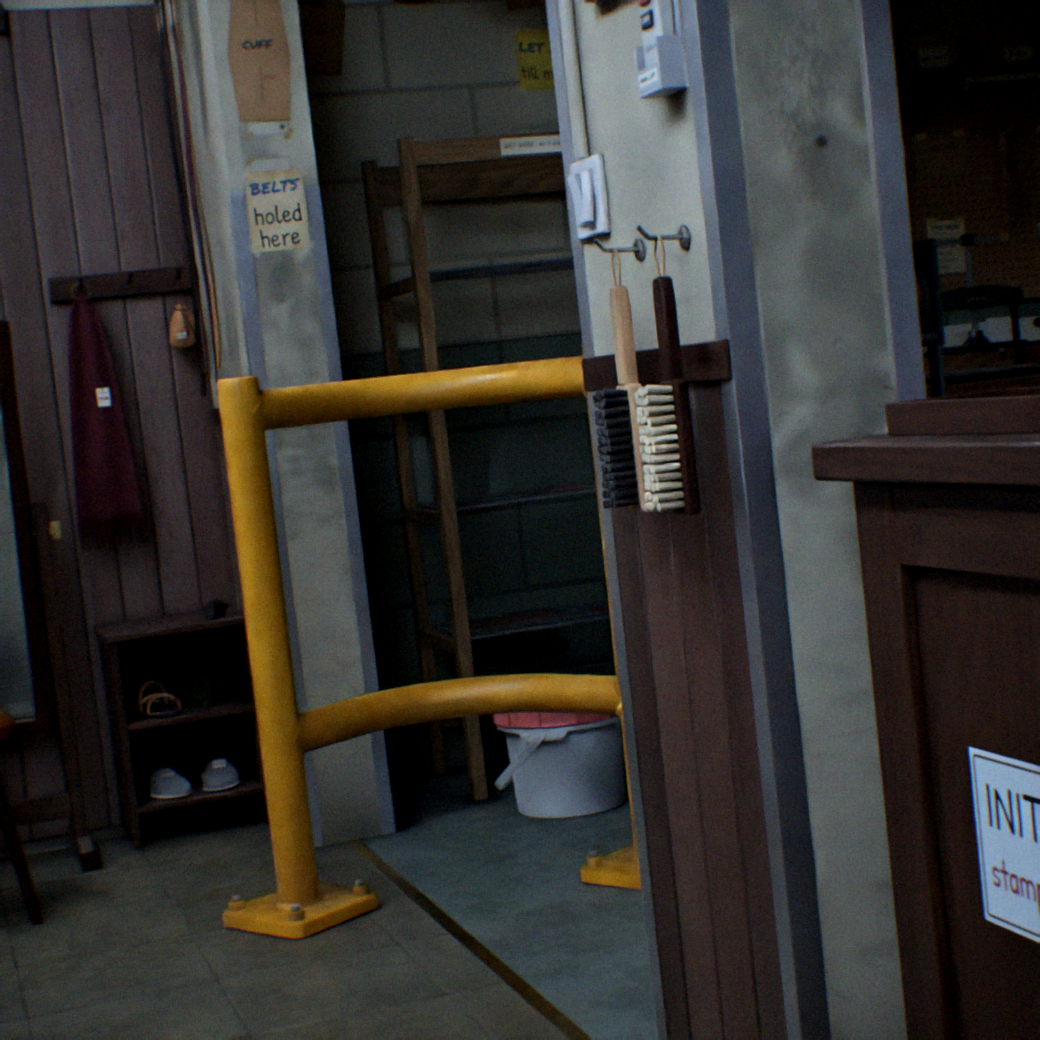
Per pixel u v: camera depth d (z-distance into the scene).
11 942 3.775
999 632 1.526
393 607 4.953
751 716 1.858
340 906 3.646
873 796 1.855
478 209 4.983
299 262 4.237
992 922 1.595
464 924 3.544
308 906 3.669
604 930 3.407
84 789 4.724
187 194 4.750
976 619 1.557
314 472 4.264
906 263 1.843
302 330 4.244
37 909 3.884
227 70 4.172
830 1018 1.849
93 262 4.685
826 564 1.830
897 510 1.633
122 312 4.711
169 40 4.716
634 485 1.964
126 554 4.735
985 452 1.449
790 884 1.829
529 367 3.761
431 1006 3.093
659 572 2.042
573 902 3.611
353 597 4.302
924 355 5.404
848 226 1.824
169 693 4.780
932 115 5.356
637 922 3.434
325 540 4.277
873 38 1.823
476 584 5.020
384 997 3.164
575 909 3.562
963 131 5.388
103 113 4.680
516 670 5.062
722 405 1.829
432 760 4.952
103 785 4.738
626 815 4.273
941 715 1.632
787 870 1.827
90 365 4.621
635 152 1.954
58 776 4.704
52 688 4.693
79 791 4.437
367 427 4.914
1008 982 1.583
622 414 1.958
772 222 1.800
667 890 2.142
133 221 4.711
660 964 2.195
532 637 5.073
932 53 5.154
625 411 1.957
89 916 3.904
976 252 5.414
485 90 4.978
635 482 1.963
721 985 2.023
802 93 1.805
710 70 1.773
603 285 2.090
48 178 4.645
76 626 4.704
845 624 1.839
